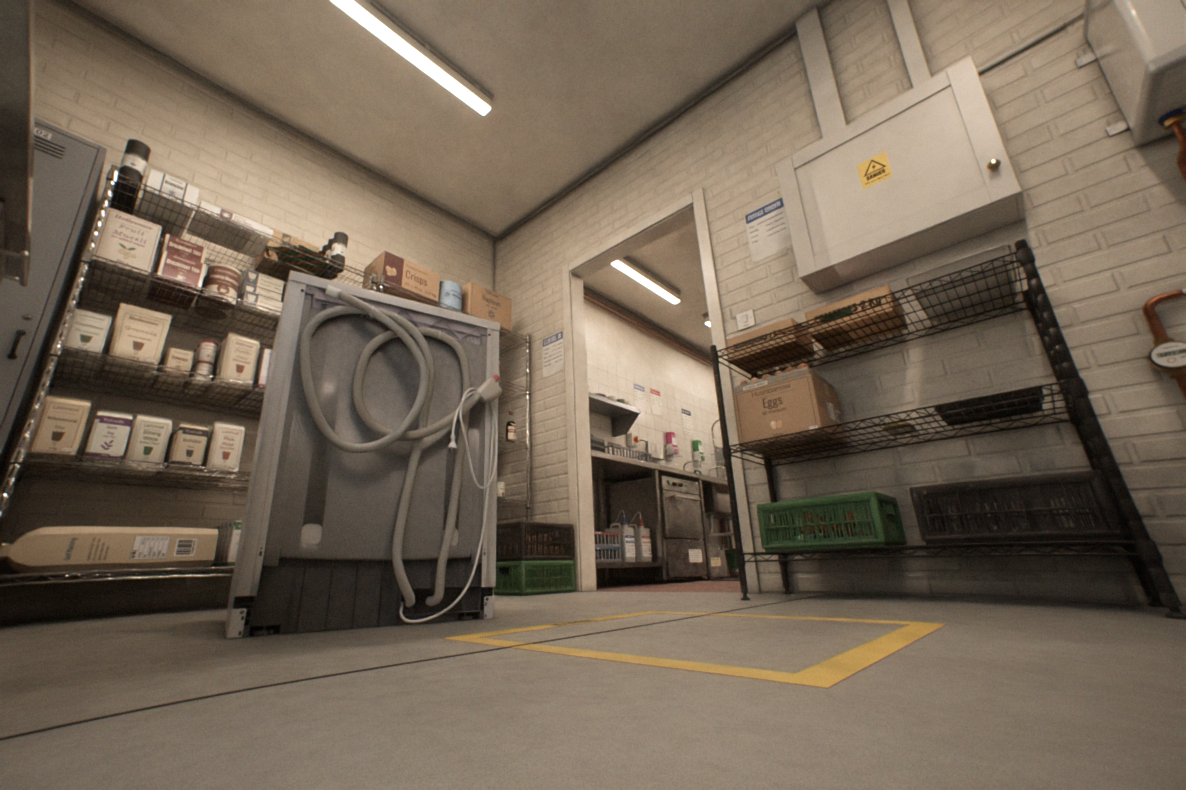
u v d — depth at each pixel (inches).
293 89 112.47
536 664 26.56
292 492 45.92
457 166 135.14
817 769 12.19
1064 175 68.07
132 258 80.29
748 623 42.04
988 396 55.26
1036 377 65.35
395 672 25.29
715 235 105.45
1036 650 27.85
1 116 34.11
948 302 67.15
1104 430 60.41
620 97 116.22
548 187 143.58
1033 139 71.21
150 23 99.67
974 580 65.31
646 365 216.81
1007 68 75.33
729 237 102.90
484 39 102.75
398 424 53.04
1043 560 61.50
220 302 89.71
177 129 105.03
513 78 111.09
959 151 70.38
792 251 92.57
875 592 72.43
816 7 98.71
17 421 72.77
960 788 11.30
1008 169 65.82
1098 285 63.47
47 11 95.23
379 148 128.61
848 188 80.10
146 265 81.36
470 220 156.36
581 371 128.76
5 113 33.89
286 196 118.35
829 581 76.86
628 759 13.05
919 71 82.58
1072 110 69.17
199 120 108.58
